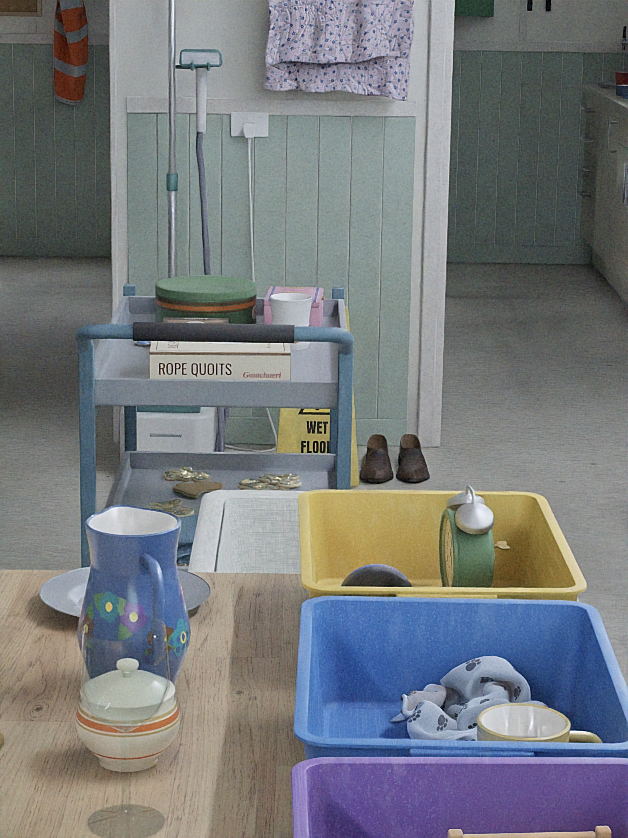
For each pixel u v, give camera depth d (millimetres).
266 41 5927
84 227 9730
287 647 2053
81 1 9365
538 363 7487
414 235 6073
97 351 3458
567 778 1512
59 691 1924
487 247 9758
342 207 6047
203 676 1969
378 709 1879
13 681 1948
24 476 5826
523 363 7483
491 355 7616
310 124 5984
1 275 9201
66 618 2128
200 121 5793
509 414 6679
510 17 9489
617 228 8587
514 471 5967
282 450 5770
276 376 3295
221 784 1720
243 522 2803
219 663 2005
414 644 1878
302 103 5966
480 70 9548
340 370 3215
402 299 6119
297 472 4059
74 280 9101
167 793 1700
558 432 6447
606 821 1517
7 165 9653
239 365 3287
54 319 8182
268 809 1672
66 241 9744
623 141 8459
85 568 2236
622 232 8451
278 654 2032
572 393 7002
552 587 2056
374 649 1879
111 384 3247
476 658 1849
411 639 1877
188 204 6045
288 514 2803
